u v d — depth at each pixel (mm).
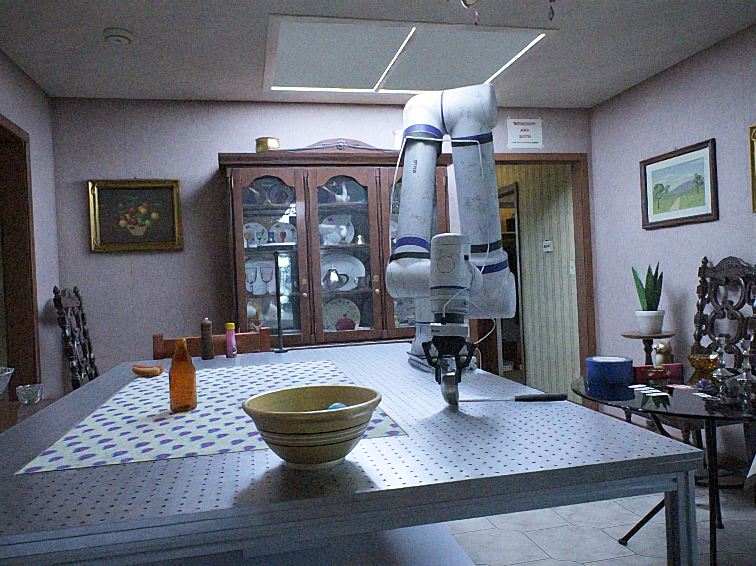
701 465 963
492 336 6621
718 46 3258
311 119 4004
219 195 3868
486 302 1892
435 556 1985
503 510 902
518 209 5699
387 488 856
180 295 3810
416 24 2832
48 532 761
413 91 3876
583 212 4438
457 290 1398
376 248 3732
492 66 3516
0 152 3128
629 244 4087
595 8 2771
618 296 4234
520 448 1022
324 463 955
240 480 922
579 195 4470
